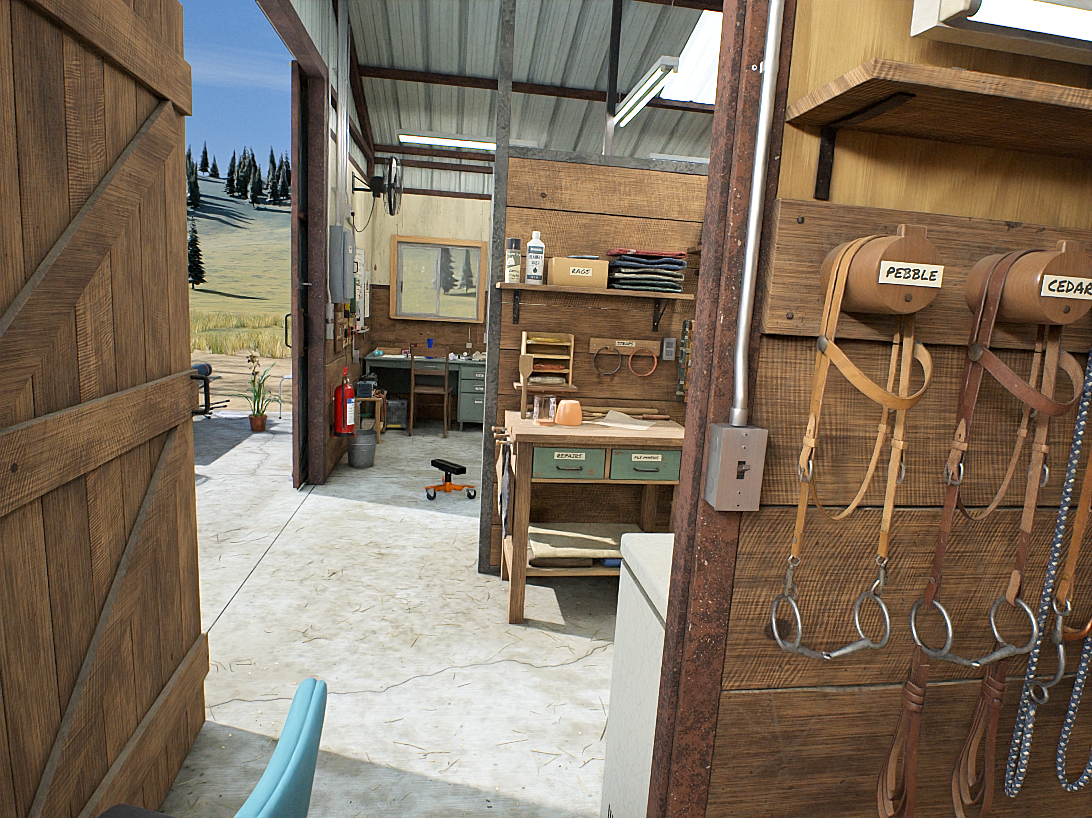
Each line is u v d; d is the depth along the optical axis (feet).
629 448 9.032
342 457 17.815
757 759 3.184
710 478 2.805
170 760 5.721
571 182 9.984
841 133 2.696
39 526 3.691
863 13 2.622
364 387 19.495
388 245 22.718
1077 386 2.590
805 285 2.709
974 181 2.821
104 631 4.350
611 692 5.316
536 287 9.422
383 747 6.549
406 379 23.392
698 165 10.214
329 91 14.082
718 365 2.784
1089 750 3.507
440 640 8.678
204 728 6.641
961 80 2.130
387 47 17.523
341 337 16.717
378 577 10.478
